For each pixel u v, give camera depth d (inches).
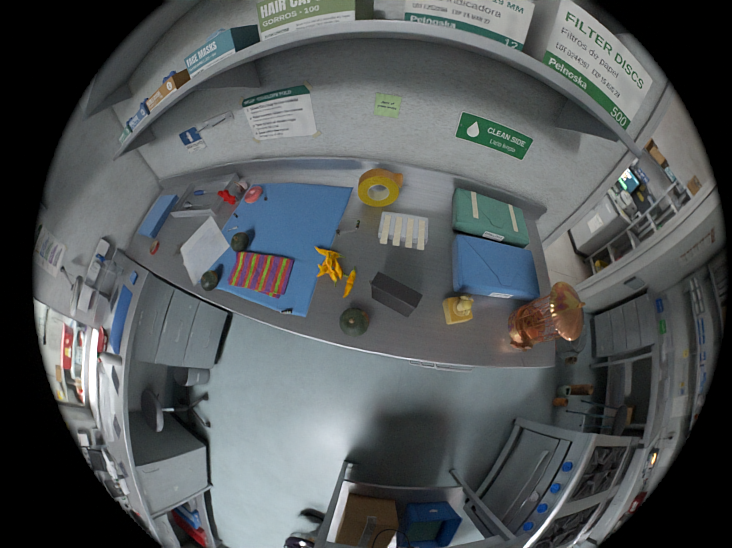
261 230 23.56
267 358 48.68
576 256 68.49
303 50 10.66
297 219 24.32
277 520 22.30
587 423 34.34
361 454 38.57
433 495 25.33
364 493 25.93
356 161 24.87
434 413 44.10
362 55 11.68
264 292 19.74
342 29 4.81
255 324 52.65
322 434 40.63
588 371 44.79
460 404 44.96
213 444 32.80
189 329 33.17
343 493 25.61
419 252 22.63
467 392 46.39
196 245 22.49
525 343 16.25
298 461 35.90
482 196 24.15
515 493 17.40
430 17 4.27
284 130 21.32
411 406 45.08
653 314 18.80
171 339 26.89
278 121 19.84
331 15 4.61
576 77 3.37
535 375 47.08
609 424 23.82
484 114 15.35
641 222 32.60
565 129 10.84
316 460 36.72
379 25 4.56
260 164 26.38
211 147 22.77
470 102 14.60
